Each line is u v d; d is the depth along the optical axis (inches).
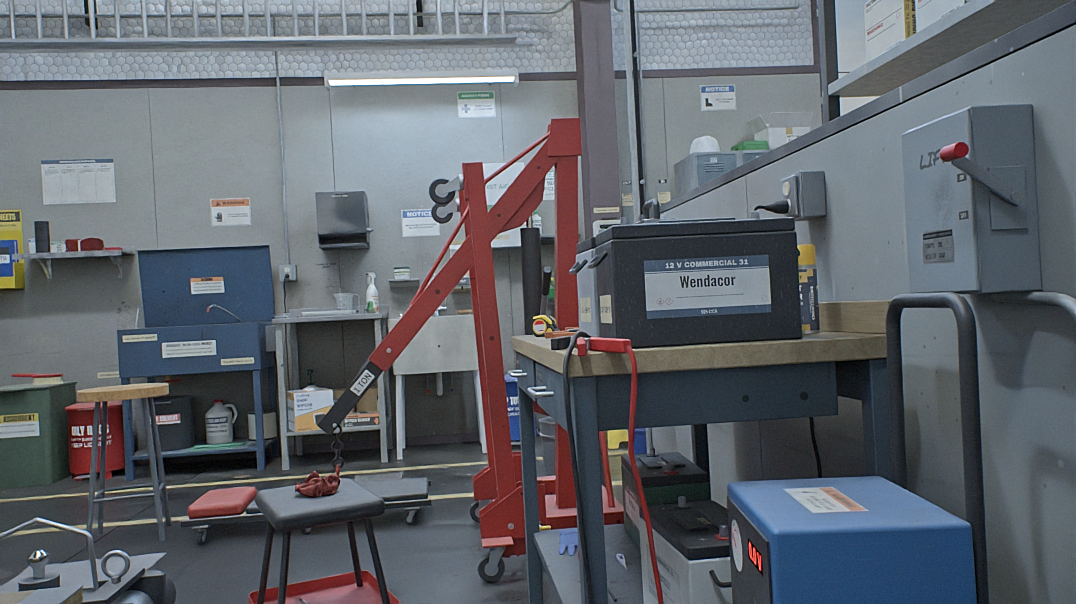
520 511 110.46
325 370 221.18
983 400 54.02
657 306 57.05
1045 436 48.75
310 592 96.12
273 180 220.25
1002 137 48.08
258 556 125.88
